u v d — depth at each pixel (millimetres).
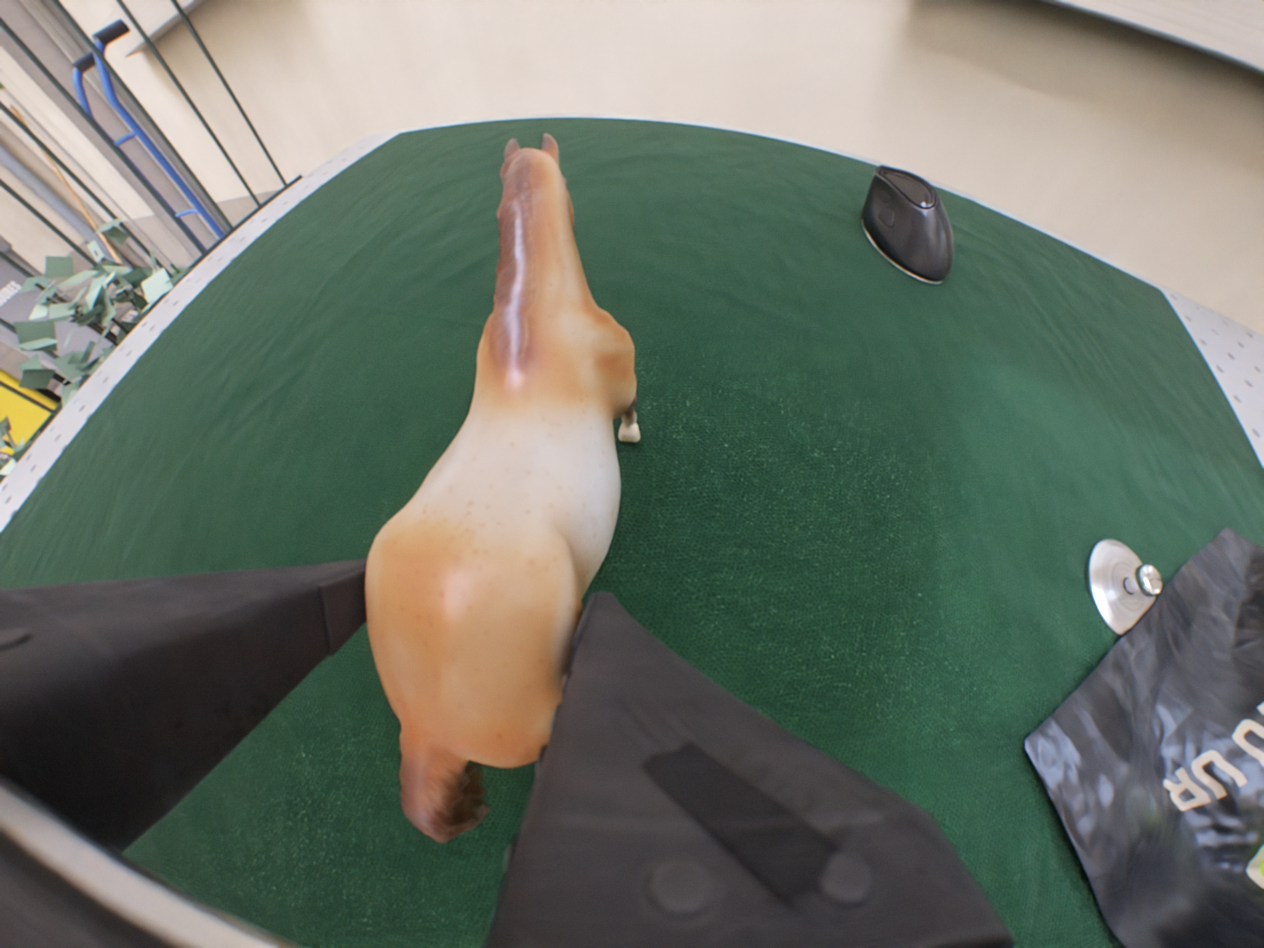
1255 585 140
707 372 255
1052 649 161
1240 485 189
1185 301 313
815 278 297
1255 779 90
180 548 218
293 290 351
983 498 207
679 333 271
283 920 117
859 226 338
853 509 211
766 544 206
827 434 232
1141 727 130
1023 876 111
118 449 274
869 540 203
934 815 135
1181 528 180
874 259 312
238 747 158
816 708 168
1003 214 379
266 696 53
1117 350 265
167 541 221
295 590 64
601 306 287
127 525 230
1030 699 152
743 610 192
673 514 216
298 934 114
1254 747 96
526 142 469
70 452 283
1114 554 173
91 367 466
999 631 172
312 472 240
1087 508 197
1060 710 142
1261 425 216
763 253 313
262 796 147
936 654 172
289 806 146
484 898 131
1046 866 111
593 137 459
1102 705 133
